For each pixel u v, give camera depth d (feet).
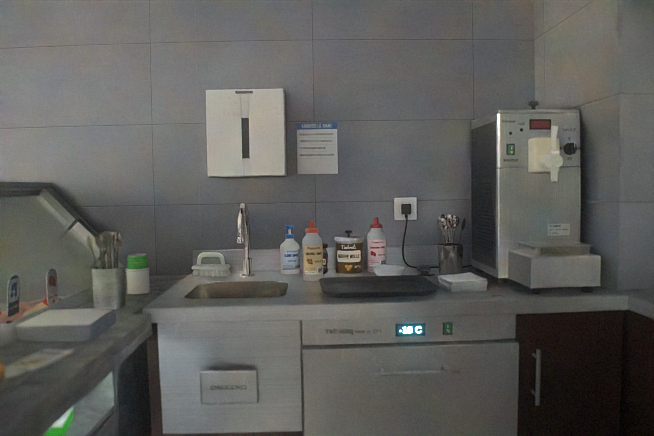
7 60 6.162
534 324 4.541
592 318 4.554
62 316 3.766
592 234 5.101
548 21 5.919
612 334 4.567
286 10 6.226
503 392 4.489
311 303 4.472
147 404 4.882
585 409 4.598
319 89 6.288
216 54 6.231
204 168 6.300
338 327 4.497
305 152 6.313
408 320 4.511
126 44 6.194
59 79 6.194
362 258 6.023
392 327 4.510
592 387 4.588
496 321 4.533
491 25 6.303
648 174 4.625
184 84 6.240
